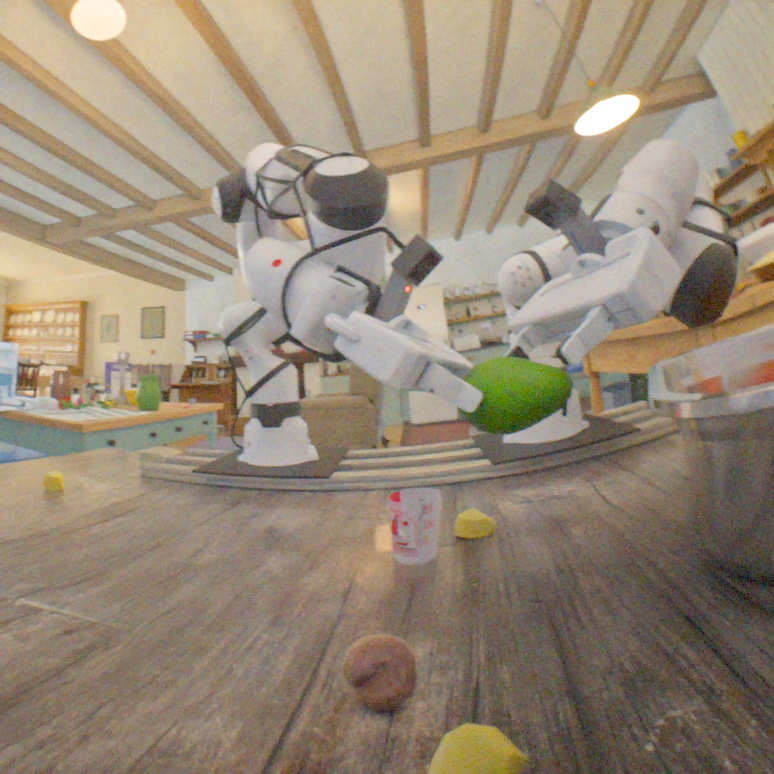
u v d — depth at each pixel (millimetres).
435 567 315
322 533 471
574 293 281
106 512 579
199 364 6541
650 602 124
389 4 1947
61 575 344
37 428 1529
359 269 468
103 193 4017
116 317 7960
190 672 194
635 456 402
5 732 107
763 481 100
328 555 398
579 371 1621
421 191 3976
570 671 105
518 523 357
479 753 67
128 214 4275
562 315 282
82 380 2804
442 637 194
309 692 162
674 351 810
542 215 334
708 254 252
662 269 201
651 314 192
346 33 2154
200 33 2043
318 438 3372
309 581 338
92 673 184
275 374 876
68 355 8125
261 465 790
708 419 158
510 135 2810
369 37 2175
